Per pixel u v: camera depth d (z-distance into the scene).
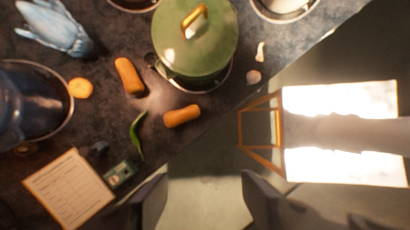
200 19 0.337
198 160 1.366
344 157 0.555
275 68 0.487
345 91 0.563
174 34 0.338
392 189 0.910
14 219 0.457
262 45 0.489
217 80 0.482
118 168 0.439
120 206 0.054
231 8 0.360
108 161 0.470
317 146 0.555
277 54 0.489
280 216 0.051
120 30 0.483
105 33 0.482
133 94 0.444
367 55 1.418
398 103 1.408
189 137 0.476
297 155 0.553
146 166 0.471
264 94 1.396
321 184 1.159
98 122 0.473
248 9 0.492
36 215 0.463
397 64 1.418
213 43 0.340
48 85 0.462
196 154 1.368
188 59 0.342
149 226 0.064
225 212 1.355
